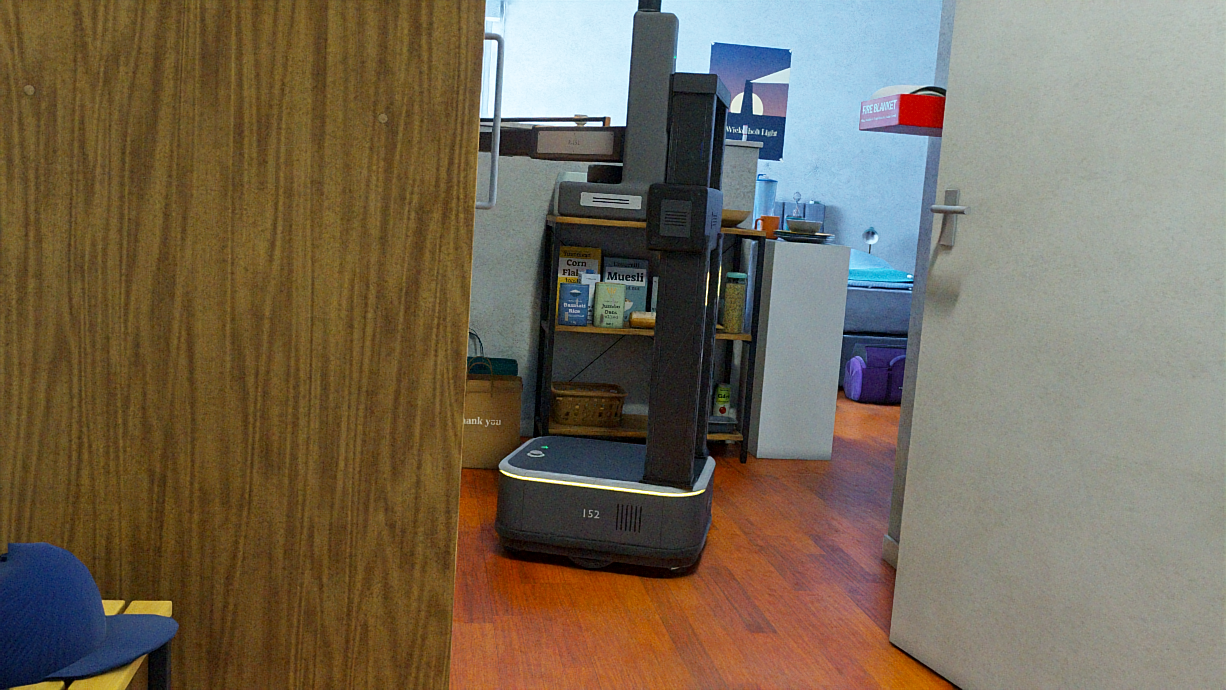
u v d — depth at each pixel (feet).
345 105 4.473
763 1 25.911
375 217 4.550
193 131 4.394
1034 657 6.942
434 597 4.801
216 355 4.521
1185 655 5.907
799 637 8.369
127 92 4.336
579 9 25.263
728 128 26.171
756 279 13.729
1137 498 6.223
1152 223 6.166
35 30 4.255
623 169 9.164
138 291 4.440
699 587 9.317
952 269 7.759
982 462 7.428
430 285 4.622
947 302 7.802
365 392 4.637
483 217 14.251
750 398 13.908
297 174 4.479
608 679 7.397
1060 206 6.816
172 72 4.353
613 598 8.916
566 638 8.037
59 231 4.364
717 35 25.844
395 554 4.749
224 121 4.408
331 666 4.768
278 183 4.472
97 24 4.287
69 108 4.310
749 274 15.117
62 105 4.305
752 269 14.987
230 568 4.644
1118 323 6.375
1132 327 6.281
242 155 4.435
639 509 9.333
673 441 9.304
